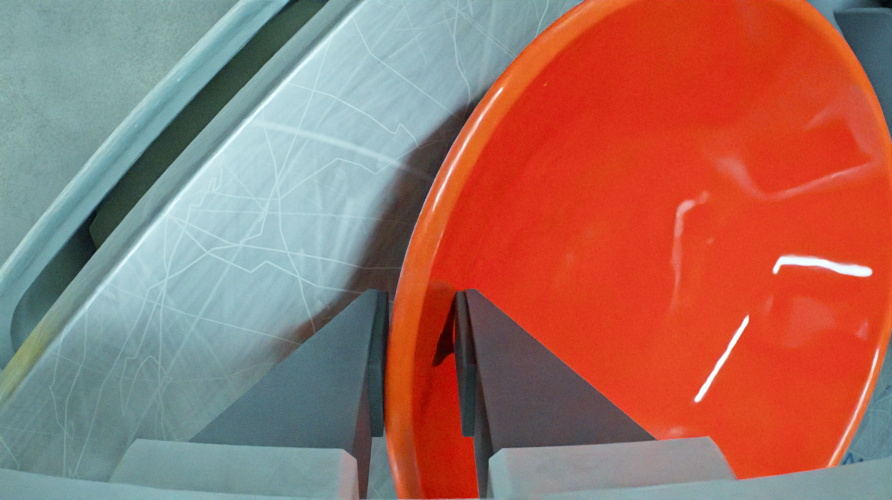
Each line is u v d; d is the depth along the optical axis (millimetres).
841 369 190
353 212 163
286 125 154
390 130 164
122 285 144
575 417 94
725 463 77
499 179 143
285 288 159
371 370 116
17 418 137
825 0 211
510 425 93
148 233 145
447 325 142
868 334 187
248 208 153
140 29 939
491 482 78
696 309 203
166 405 152
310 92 155
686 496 62
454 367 151
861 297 188
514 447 87
